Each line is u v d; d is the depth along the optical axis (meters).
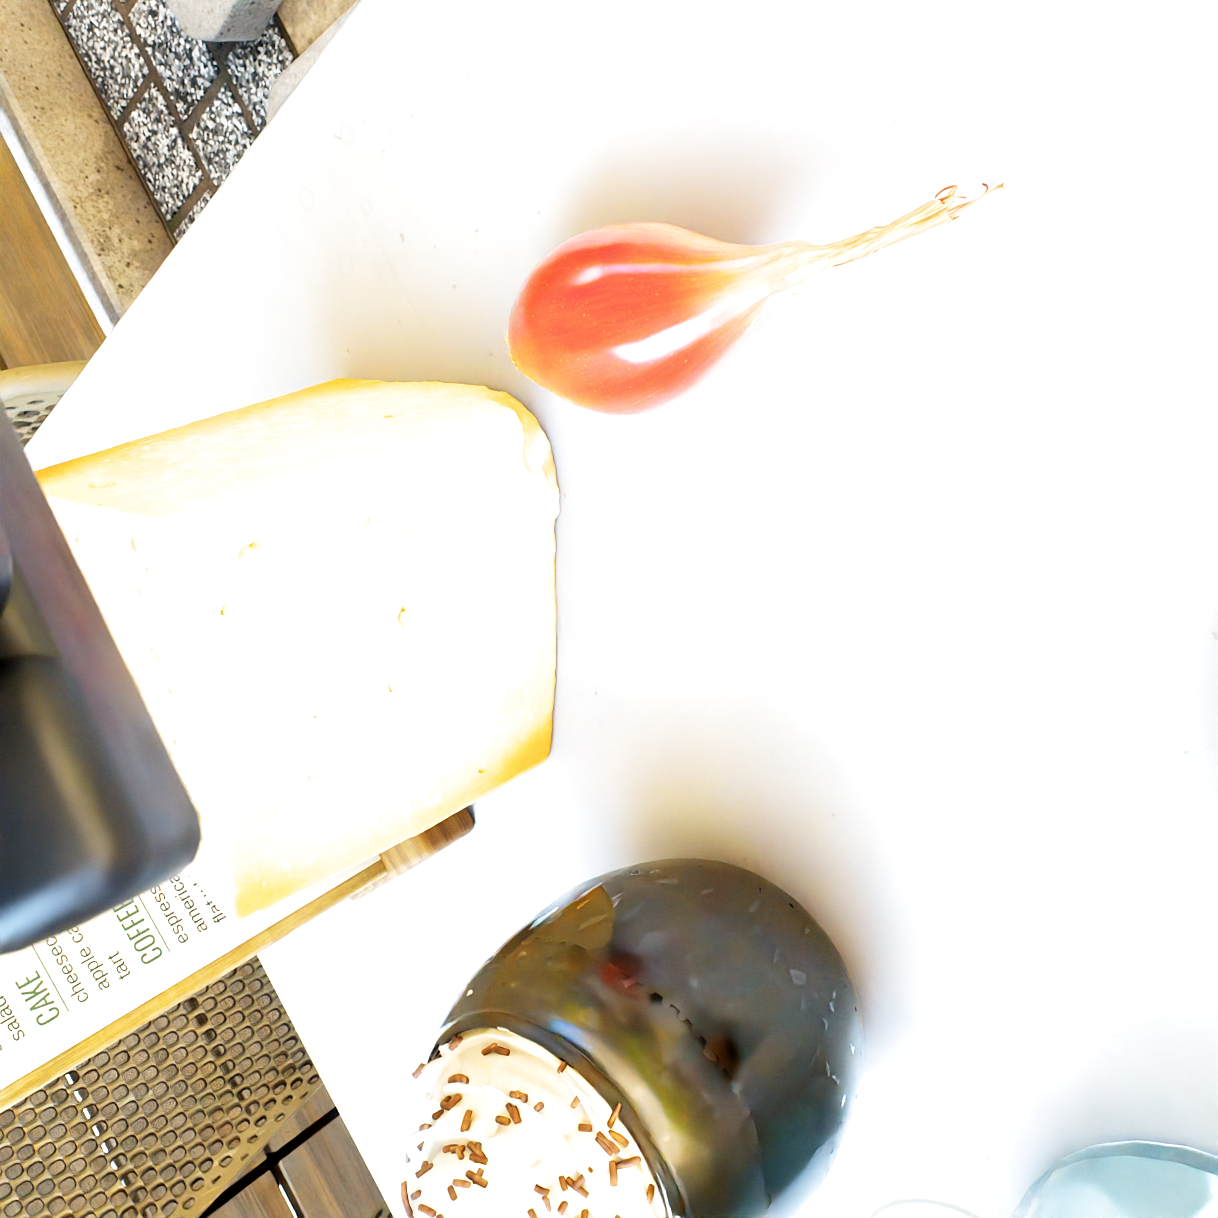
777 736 0.351
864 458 0.310
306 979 0.538
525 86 0.337
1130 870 0.301
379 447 0.327
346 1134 1.373
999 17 0.262
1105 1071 0.321
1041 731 0.304
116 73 1.558
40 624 0.084
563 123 0.333
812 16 0.285
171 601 0.288
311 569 0.310
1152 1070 0.313
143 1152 0.969
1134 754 0.292
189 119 1.506
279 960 0.547
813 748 0.345
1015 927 0.324
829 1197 0.393
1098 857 0.305
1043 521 0.288
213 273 0.436
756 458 0.329
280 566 0.302
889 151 0.284
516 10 0.331
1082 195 0.263
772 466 0.326
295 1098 1.008
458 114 0.353
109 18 1.535
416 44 0.354
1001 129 0.268
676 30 0.306
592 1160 0.291
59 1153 0.945
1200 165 0.248
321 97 0.381
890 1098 0.366
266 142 0.401
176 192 1.557
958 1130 0.355
